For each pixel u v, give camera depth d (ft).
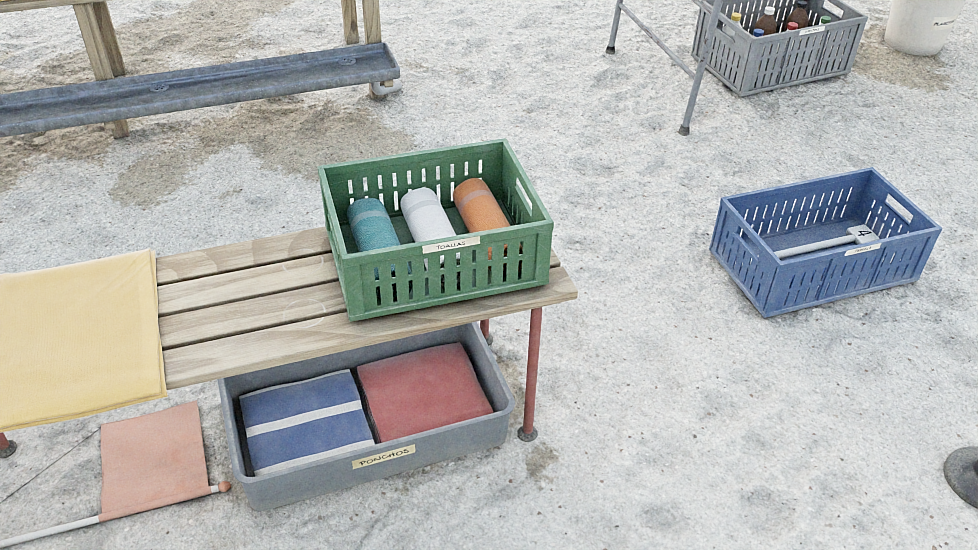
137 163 9.308
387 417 6.555
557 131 9.924
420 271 5.370
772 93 10.625
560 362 7.285
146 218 8.614
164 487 6.275
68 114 8.830
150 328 5.380
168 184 9.039
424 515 6.174
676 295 7.922
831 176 8.216
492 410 6.639
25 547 5.922
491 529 6.100
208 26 11.695
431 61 11.089
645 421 6.837
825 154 9.673
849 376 7.227
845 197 8.461
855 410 6.958
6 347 5.249
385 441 6.404
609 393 7.043
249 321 5.492
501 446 6.616
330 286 5.747
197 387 7.012
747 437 6.738
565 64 11.093
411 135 9.808
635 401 6.986
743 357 7.365
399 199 6.130
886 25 12.084
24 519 6.093
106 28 10.268
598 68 11.031
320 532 6.059
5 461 6.450
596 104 10.379
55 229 8.462
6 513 6.125
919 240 7.704
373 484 6.339
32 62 10.885
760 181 9.268
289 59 9.658
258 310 5.567
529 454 6.582
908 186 9.249
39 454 6.501
